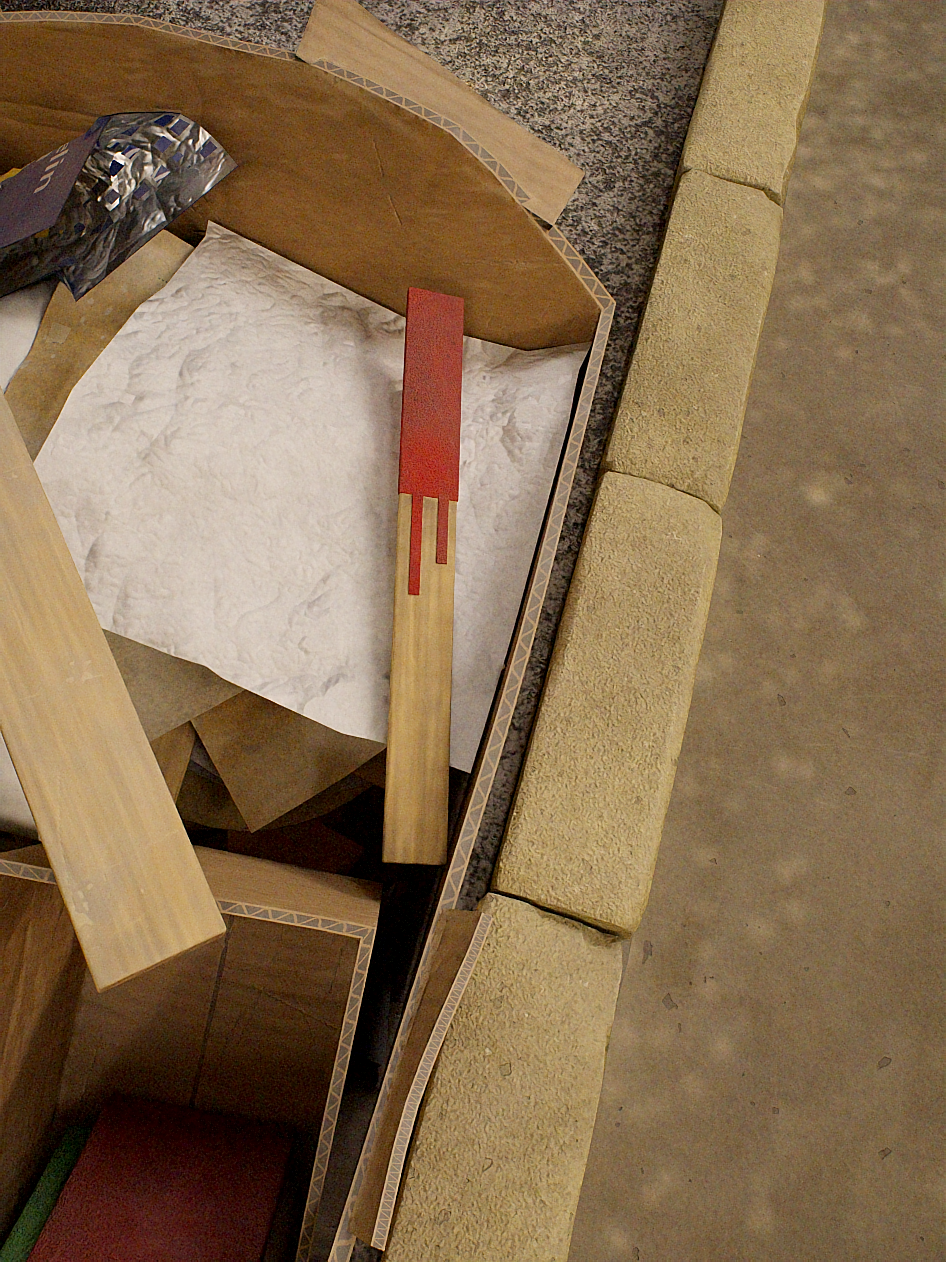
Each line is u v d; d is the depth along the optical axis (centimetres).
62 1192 33.4
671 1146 43.8
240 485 36.7
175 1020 37.8
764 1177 43.5
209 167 38.3
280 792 38.6
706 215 55.9
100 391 35.7
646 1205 42.9
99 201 39.8
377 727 35.7
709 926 47.6
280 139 39.9
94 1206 33.1
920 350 61.5
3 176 39.6
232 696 37.7
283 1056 37.7
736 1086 44.9
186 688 37.8
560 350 43.9
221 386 37.7
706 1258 42.2
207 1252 32.4
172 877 28.6
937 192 66.7
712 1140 44.0
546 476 39.8
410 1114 26.6
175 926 28.1
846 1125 44.4
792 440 58.5
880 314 62.5
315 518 38.1
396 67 38.2
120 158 38.9
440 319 39.9
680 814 49.6
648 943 47.1
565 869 41.2
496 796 47.1
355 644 36.7
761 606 54.3
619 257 60.3
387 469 39.6
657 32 68.2
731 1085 44.9
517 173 39.4
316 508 38.2
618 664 44.8
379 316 44.1
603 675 44.6
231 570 36.1
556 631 50.5
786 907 48.0
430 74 38.7
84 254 39.4
